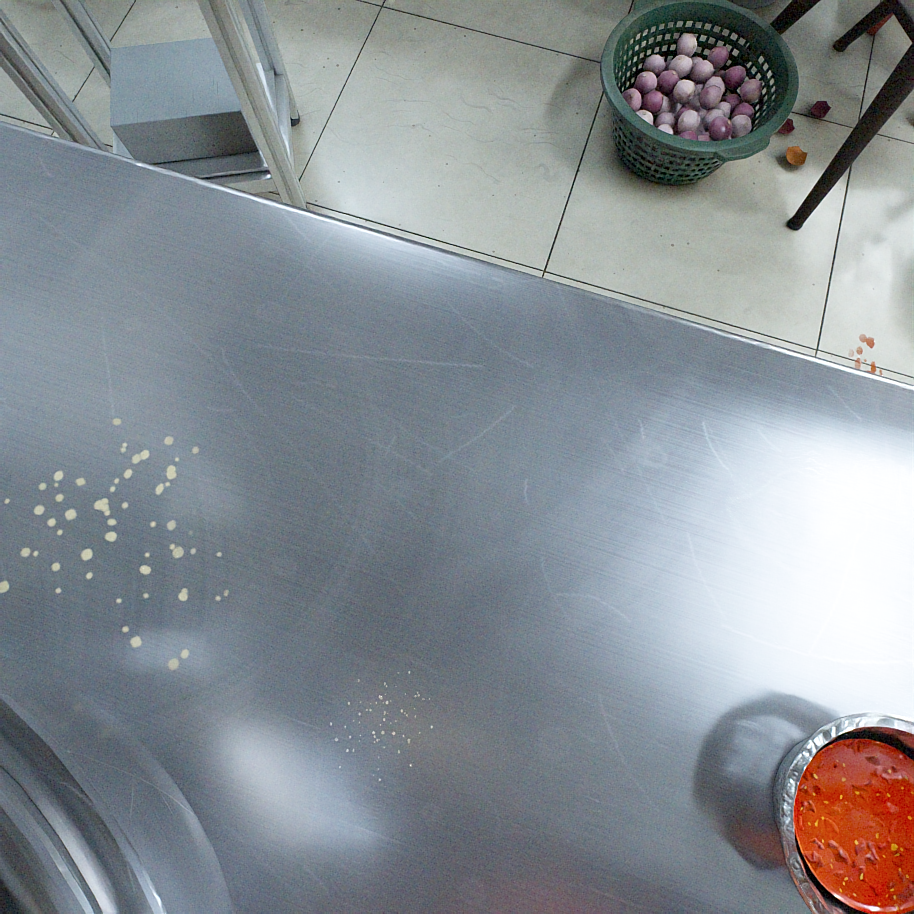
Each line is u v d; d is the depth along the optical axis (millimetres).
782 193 1337
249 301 315
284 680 265
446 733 259
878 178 1348
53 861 118
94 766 167
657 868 246
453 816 251
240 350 307
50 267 320
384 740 258
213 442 294
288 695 263
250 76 957
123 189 333
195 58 1116
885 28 1465
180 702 262
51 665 266
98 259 321
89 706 202
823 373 305
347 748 258
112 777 171
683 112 1223
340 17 1468
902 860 230
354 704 262
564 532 283
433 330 311
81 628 270
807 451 294
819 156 1364
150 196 332
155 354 307
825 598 275
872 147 1371
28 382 302
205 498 287
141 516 284
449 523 284
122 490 288
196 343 308
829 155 1365
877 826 233
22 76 909
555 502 287
